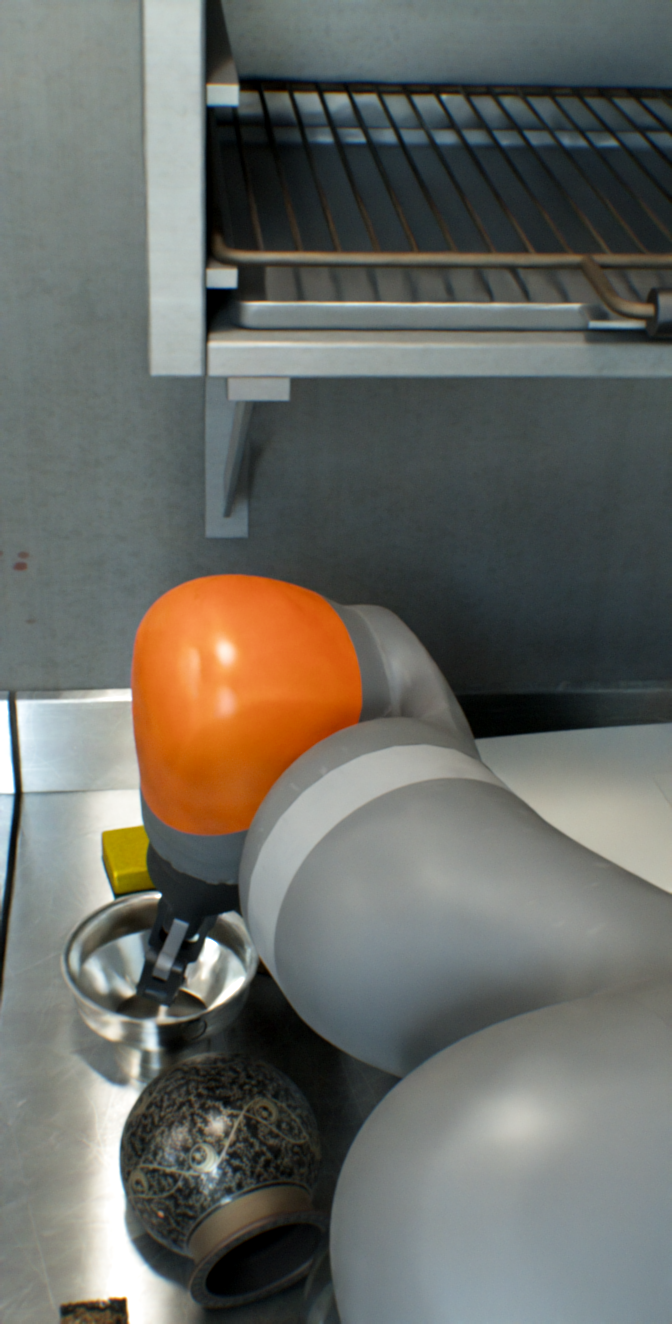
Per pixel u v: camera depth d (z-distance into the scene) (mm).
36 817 1479
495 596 1463
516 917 652
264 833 731
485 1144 519
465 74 1176
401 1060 685
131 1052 1205
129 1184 1044
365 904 672
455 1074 544
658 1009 564
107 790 1517
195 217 821
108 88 1203
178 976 1026
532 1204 509
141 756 899
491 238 1012
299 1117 1053
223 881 982
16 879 1405
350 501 1400
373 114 1185
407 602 1458
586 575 1460
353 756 730
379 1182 530
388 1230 520
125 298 1288
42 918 1365
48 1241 1095
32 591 1418
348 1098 1211
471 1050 555
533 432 1381
